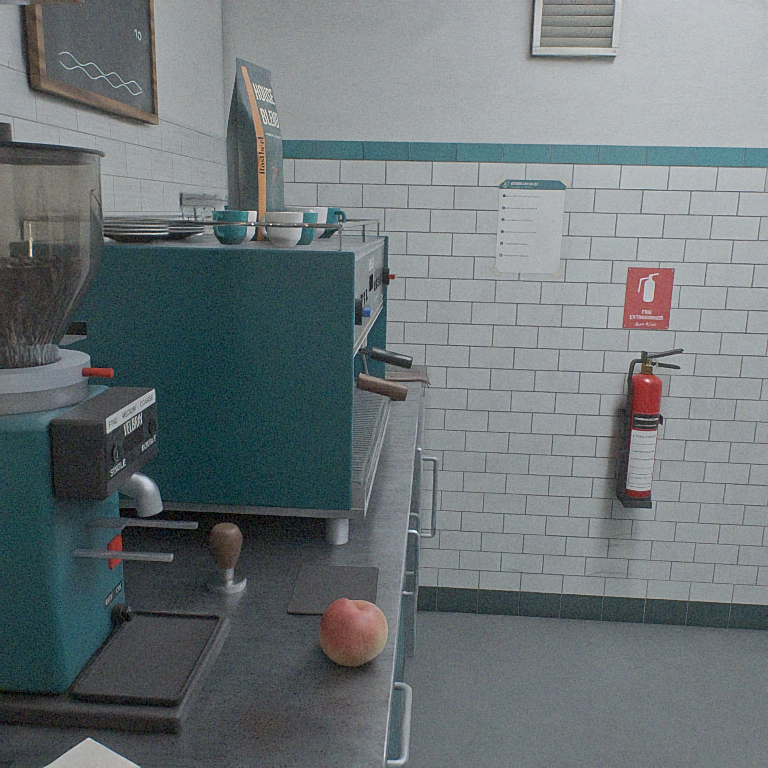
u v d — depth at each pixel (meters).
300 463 1.153
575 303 2.467
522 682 2.342
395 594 1.071
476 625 2.661
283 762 0.741
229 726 0.790
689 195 2.367
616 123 2.340
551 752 2.040
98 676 0.827
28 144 0.679
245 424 1.146
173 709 0.782
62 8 1.323
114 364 1.139
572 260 2.438
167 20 1.891
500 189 2.404
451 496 2.647
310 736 0.778
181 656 0.867
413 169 2.410
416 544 1.532
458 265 2.467
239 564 1.151
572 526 2.639
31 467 0.735
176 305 1.112
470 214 2.429
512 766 1.984
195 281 1.102
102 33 1.481
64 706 0.783
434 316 2.510
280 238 1.185
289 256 1.084
